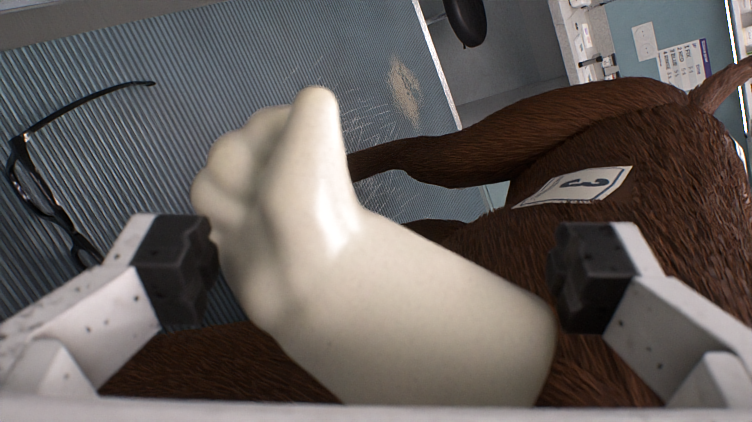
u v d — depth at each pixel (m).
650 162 0.277
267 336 0.225
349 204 0.095
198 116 0.464
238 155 0.102
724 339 0.075
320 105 0.092
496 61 2.499
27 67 0.347
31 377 0.068
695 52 2.077
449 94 0.946
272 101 0.547
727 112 2.129
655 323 0.085
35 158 0.344
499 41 2.444
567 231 0.097
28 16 0.355
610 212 0.226
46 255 0.341
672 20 2.063
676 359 0.083
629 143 0.307
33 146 0.343
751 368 0.070
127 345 0.092
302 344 0.095
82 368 0.084
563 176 0.291
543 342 0.093
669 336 0.083
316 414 0.058
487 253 0.218
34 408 0.057
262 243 0.099
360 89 0.693
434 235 0.533
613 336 0.095
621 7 2.129
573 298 0.096
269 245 0.097
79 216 0.363
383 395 0.092
